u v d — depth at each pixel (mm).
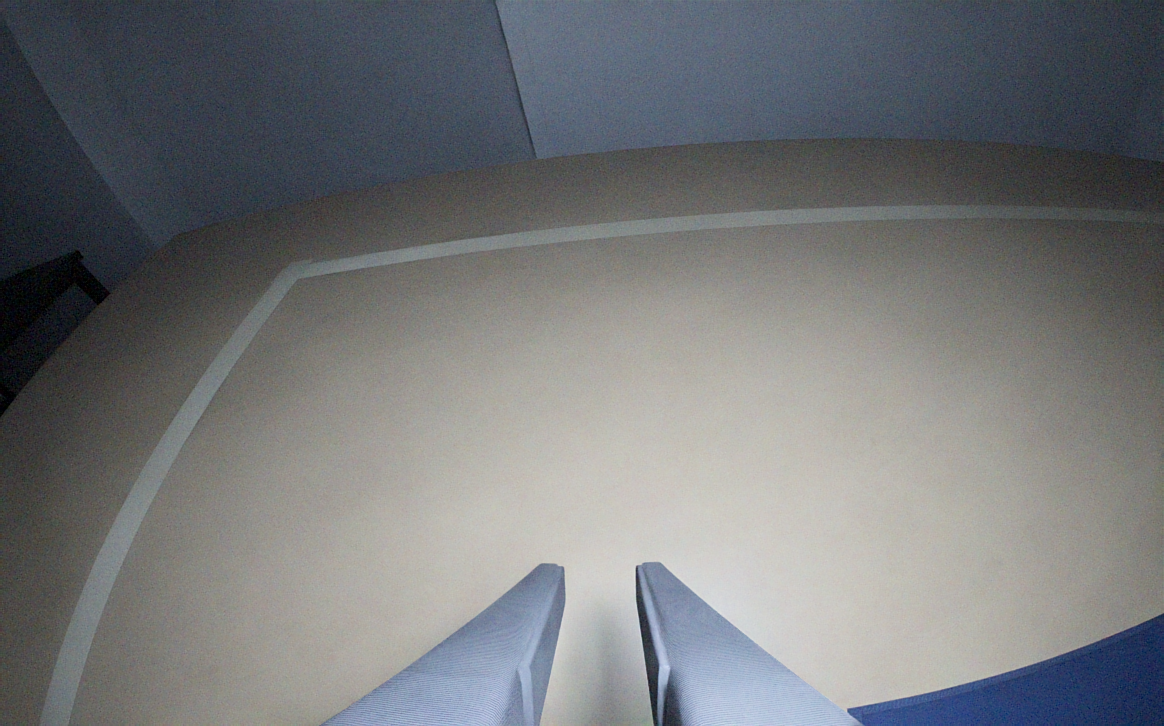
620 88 685
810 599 160
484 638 51
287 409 287
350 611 183
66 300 1079
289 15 683
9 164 697
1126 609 111
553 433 243
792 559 174
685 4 562
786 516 189
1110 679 91
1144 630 99
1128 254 271
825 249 328
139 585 198
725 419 233
